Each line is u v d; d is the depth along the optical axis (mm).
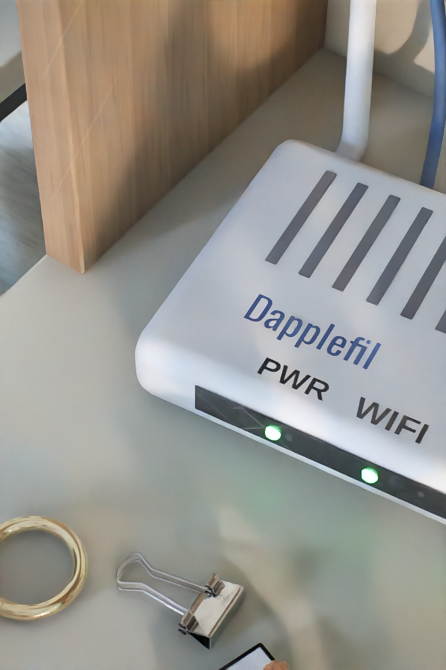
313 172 478
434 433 411
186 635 399
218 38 486
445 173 522
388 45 543
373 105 545
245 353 429
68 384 457
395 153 528
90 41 418
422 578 414
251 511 428
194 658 397
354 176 477
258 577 414
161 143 488
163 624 404
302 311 440
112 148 461
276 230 461
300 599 409
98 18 416
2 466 437
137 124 467
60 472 436
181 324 435
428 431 411
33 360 463
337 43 560
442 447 408
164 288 484
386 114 541
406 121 539
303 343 431
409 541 422
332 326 435
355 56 465
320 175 477
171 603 408
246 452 442
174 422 449
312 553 419
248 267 451
